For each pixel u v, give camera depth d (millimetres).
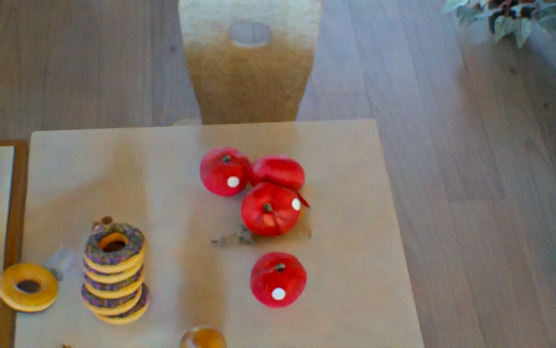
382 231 2498
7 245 2434
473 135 3860
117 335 2298
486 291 3410
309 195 2566
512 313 3357
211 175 2518
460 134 3862
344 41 4180
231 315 2337
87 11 4271
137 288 2295
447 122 3901
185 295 2369
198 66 3046
